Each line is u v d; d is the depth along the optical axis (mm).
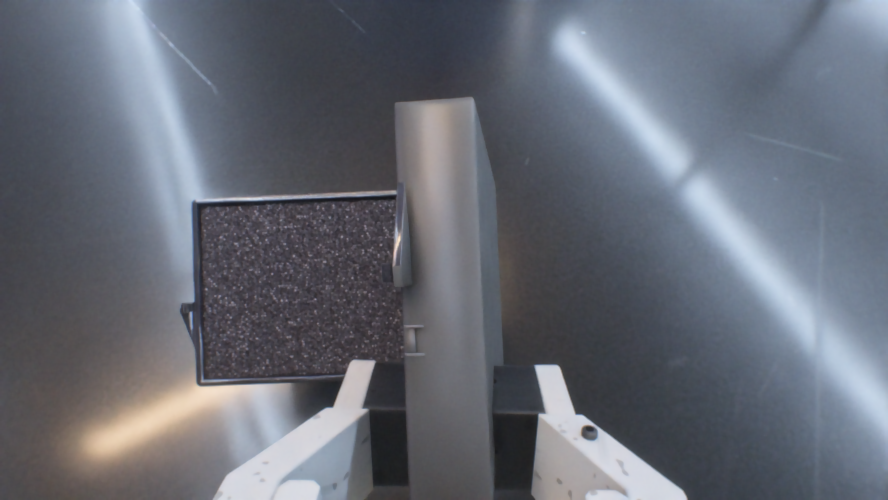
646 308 236
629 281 242
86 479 205
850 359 225
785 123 283
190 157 276
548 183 267
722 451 209
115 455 209
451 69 303
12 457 209
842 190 264
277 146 278
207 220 170
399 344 169
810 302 237
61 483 205
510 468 89
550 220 257
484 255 84
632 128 282
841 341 229
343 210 170
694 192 264
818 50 308
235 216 171
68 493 203
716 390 219
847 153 274
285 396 219
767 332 231
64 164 274
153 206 262
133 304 238
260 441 211
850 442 210
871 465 206
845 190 264
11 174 271
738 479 204
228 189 266
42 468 207
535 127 283
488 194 109
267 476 69
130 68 305
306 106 291
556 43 312
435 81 299
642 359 225
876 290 239
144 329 233
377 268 170
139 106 292
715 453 208
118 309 237
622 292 240
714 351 227
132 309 237
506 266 246
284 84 298
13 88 298
